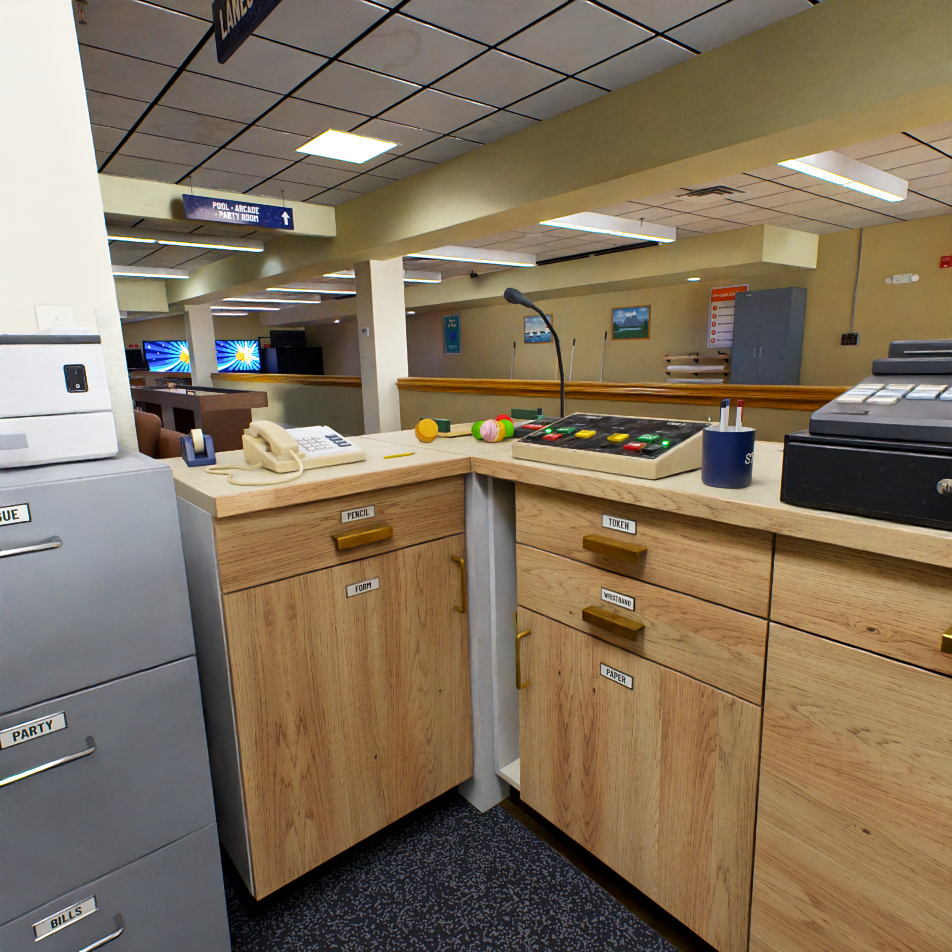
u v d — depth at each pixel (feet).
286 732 4.176
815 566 2.995
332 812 4.500
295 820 4.315
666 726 3.826
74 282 4.520
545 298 41.974
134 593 3.221
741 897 3.603
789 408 13.327
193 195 18.222
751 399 13.927
